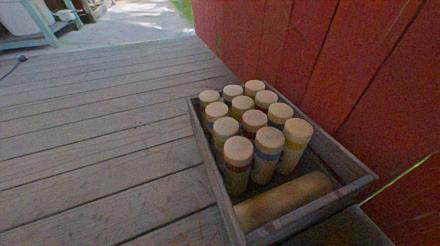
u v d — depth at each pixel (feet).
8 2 3.675
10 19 3.860
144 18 6.909
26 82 2.889
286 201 1.046
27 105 2.354
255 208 1.015
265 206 1.023
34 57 3.792
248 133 1.207
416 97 0.773
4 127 2.014
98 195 1.357
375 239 1.091
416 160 0.830
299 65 1.397
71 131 1.932
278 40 1.564
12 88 2.734
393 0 0.764
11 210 1.287
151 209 1.266
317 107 1.329
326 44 1.124
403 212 0.942
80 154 1.677
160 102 2.333
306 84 1.378
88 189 1.398
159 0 11.665
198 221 1.196
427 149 0.782
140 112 2.167
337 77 1.109
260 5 1.685
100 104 2.326
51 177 1.492
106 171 1.523
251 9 1.853
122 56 3.698
